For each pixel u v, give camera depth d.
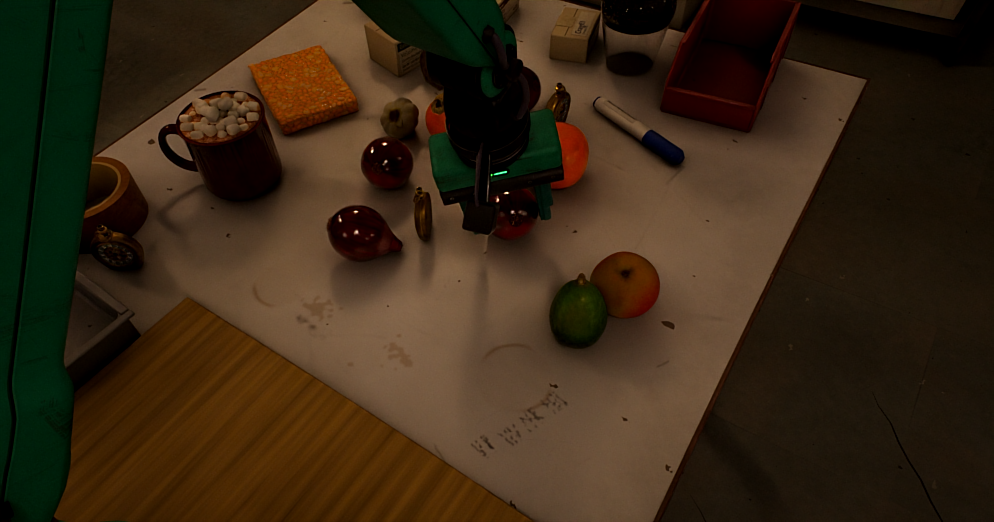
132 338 0.655
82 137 0.232
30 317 0.243
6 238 0.224
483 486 0.553
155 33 2.462
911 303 1.554
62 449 0.272
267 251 0.730
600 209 0.742
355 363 0.633
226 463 0.567
